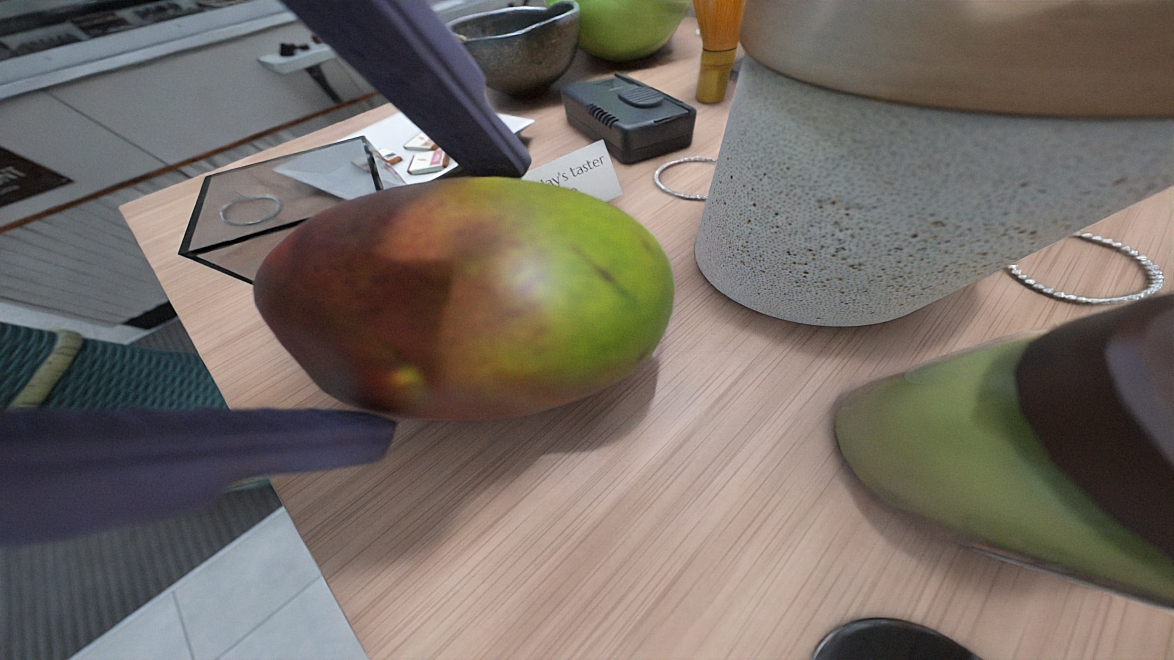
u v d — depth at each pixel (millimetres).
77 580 781
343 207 78
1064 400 55
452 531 120
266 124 1061
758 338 153
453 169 248
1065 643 89
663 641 97
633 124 225
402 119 315
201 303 207
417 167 262
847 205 90
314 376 84
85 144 863
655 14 315
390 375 61
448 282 55
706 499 117
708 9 253
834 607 98
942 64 56
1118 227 170
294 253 71
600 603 104
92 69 794
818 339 150
